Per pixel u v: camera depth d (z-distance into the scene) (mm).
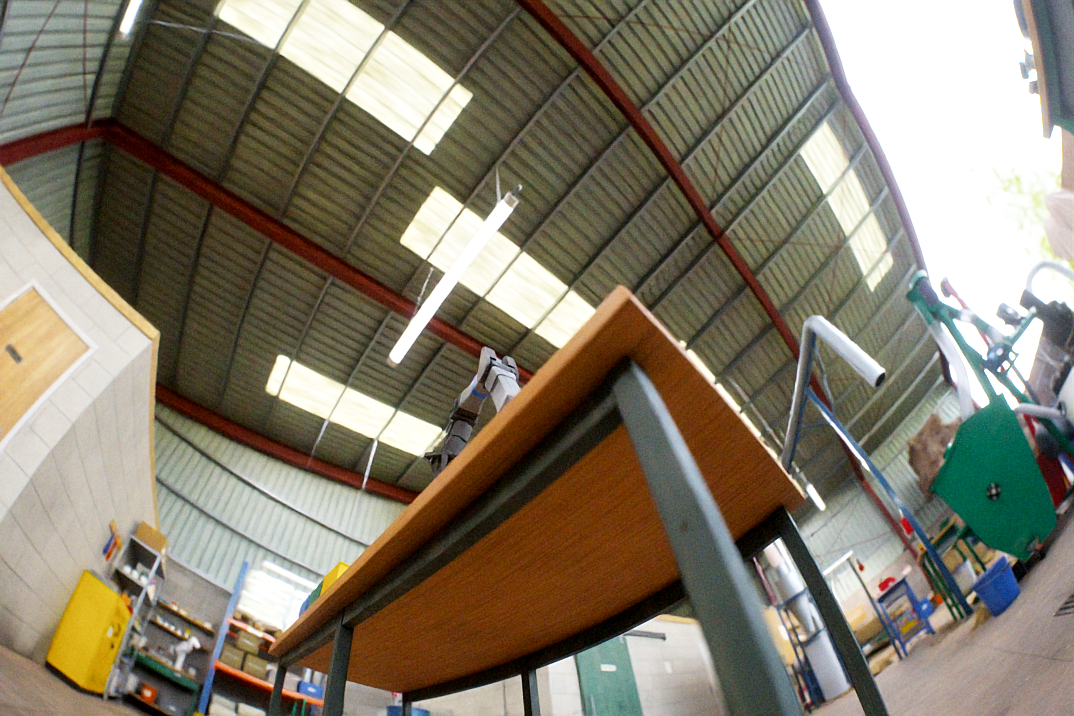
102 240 3815
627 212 6519
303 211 5119
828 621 482
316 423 7719
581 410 468
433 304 2643
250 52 3402
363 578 688
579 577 739
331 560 6873
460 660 1037
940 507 6429
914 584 5945
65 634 952
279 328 6174
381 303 5918
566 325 7788
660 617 5608
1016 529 868
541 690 3386
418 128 4754
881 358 7970
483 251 6395
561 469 469
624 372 431
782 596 4337
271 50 3523
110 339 1712
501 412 516
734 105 5462
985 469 1241
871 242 6751
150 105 3118
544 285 7093
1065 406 699
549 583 741
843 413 8725
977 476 1291
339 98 4162
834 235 6803
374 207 5412
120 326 1835
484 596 753
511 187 5824
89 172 2868
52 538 1002
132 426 2116
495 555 657
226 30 3042
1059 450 796
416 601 754
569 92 5028
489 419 8915
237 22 3043
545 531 626
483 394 1039
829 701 2749
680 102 5395
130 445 2157
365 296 6281
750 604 198
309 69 3874
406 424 8416
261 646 4218
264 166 4464
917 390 8265
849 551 7730
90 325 1585
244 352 6184
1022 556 755
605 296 7555
